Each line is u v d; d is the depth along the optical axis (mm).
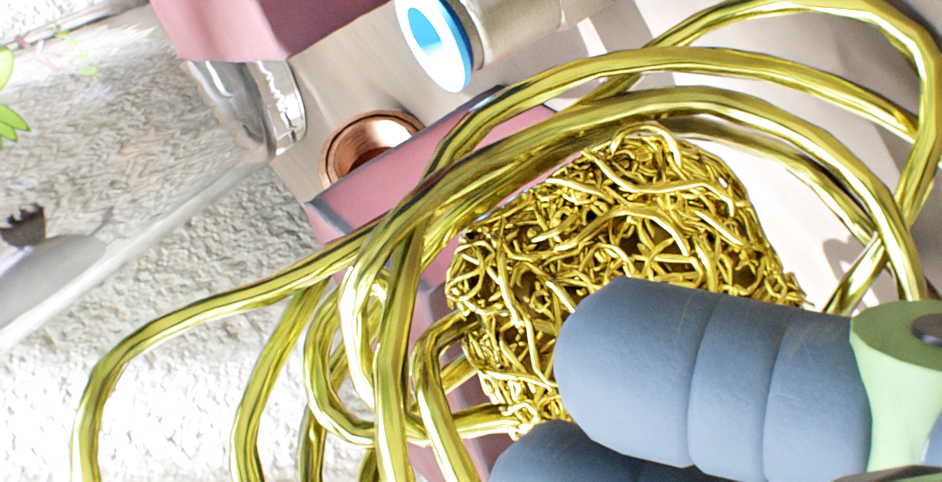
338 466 515
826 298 267
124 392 526
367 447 208
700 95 201
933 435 106
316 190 510
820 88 211
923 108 205
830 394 112
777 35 238
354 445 208
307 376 210
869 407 111
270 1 273
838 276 260
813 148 200
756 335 115
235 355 534
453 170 195
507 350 196
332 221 309
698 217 206
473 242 200
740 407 114
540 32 268
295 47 276
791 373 113
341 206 313
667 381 116
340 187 319
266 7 273
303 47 277
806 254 265
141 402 524
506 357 197
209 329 538
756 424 114
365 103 421
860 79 226
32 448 515
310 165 500
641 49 208
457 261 199
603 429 120
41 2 607
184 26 323
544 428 134
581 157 208
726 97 201
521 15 263
